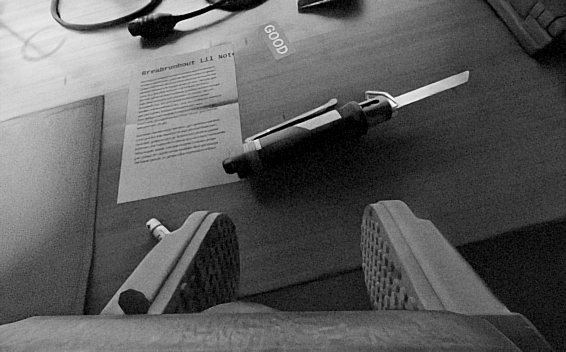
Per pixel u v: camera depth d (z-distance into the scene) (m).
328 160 0.226
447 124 0.225
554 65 0.233
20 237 0.235
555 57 0.236
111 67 0.305
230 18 0.310
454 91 0.236
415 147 0.220
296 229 0.207
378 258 0.071
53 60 0.323
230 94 0.267
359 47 0.269
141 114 0.272
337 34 0.279
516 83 0.231
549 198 0.192
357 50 0.268
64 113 0.285
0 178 0.263
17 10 0.374
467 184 0.204
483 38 0.253
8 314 0.205
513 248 0.976
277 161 0.212
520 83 0.230
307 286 1.016
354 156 0.224
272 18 0.301
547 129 0.212
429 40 0.261
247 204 0.220
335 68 0.263
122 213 0.232
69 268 0.216
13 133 0.284
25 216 0.242
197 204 0.226
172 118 0.265
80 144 0.266
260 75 0.272
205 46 0.298
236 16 0.310
